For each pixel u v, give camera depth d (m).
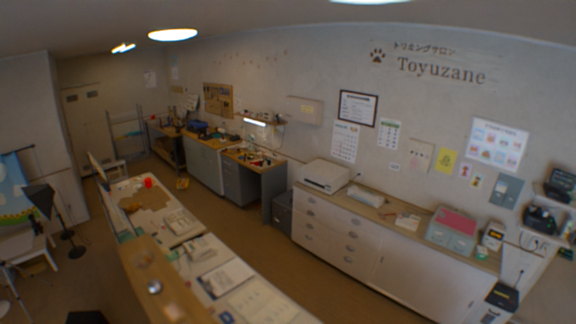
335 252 2.393
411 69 1.798
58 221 2.651
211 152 3.495
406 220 1.863
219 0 1.294
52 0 0.701
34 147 2.230
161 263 1.267
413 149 1.930
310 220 2.516
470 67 1.470
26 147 2.031
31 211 1.968
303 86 2.644
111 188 2.359
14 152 1.921
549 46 1.032
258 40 2.900
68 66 3.578
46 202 1.919
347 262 2.314
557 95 1.084
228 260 1.637
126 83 4.588
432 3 1.021
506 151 1.445
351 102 2.295
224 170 3.383
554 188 1.142
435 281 1.687
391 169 2.206
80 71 3.789
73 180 2.727
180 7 1.379
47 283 1.813
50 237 2.322
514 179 1.442
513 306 1.376
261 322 1.205
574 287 1.730
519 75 1.243
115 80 4.390
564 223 1.116
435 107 1.767
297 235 2.739
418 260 1.779
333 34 2.196
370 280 2.194
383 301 2.098
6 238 1.874
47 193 1.951
